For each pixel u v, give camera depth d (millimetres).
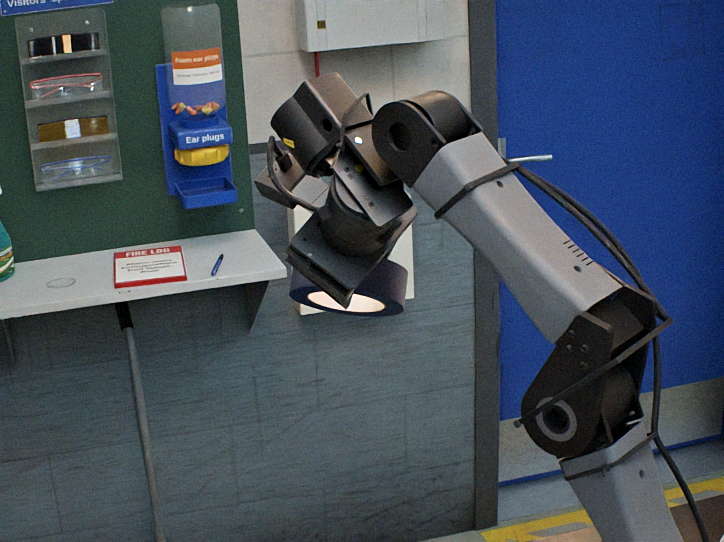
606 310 878
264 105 2628
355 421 2967
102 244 2632
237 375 2843
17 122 2490
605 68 2987
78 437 2798
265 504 2988
